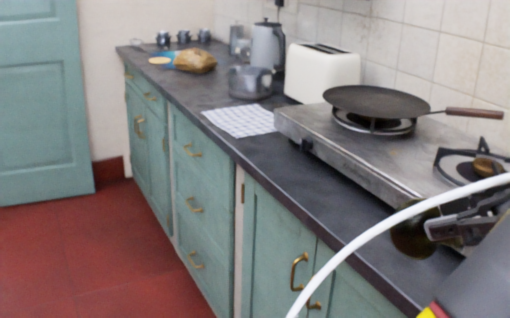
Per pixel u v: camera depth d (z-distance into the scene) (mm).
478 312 196
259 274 1202
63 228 2163
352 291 827
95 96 2430
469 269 220
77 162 2380
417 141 1005
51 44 2094
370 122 1109
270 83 1537
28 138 2225
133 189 2571
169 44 2436
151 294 1770
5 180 2253
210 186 1419
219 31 2548
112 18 2315
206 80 1744
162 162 1908
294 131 1110
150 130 2048
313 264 926
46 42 2081
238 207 1288
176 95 1547
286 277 1062
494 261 208
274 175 1008
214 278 1567
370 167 876
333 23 1623
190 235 1745
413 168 870
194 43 2480
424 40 1259
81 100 2262
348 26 1552
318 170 1040
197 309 1707
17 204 2342
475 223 385
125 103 2532
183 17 2507
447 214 486
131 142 2478
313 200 910
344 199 918
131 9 2347
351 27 1539
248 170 1079
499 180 247
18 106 2144
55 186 2381
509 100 1044
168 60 2016
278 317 1139
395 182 818
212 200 1424
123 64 2441
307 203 898
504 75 1044
